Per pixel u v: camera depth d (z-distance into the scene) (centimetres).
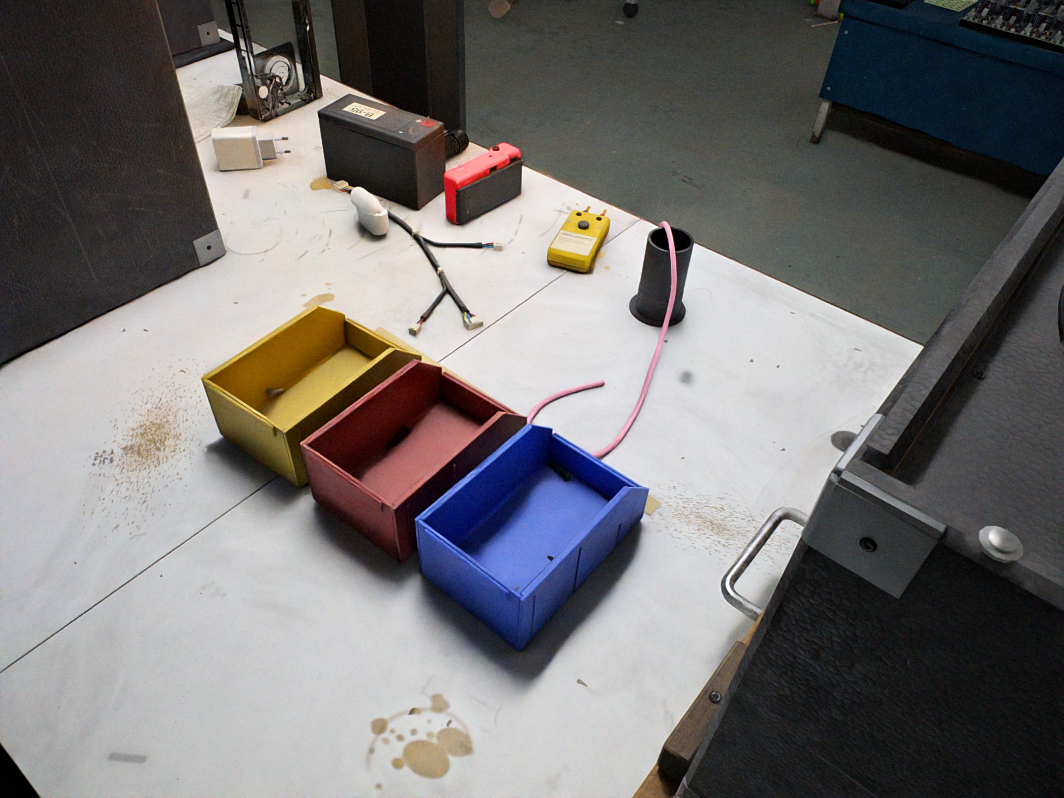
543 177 109.6
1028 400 30.3
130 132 77.7
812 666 30.7
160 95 78.3
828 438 76.7
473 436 64.8
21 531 65.3
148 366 79.7
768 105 315.8
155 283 88.0
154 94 77.7
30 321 79.0
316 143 113.7
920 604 25.5
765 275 95.4
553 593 58.8
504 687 57.6
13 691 55.9
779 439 76.3
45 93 70.1
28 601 60.9
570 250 93.1
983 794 28.3
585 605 62.7
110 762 52.8
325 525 67.0
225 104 116.6
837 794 34.4
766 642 31.8
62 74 70.4
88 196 77.5
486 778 53.1
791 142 294.1
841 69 272.8
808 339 87.2
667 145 288.2
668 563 65.8
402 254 95.3
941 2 260.0
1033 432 29.1
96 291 83.0
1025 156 251.0
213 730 54.6
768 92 324.5
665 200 261.0
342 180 105.4
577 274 93.9
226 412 69.2
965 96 252.9
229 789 51.9
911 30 252.1
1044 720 24.7
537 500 69.2
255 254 94.0
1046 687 24.0
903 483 24.7
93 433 73.2
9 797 79.3
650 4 392.0
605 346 84.9
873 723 30.2
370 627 60.5
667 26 371.9
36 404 75.4
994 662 24.8
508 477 67.6
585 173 271.3
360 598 62.3
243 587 62.5
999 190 275.2
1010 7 241.0
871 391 81.7
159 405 76.0
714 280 94.2
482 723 55.7
